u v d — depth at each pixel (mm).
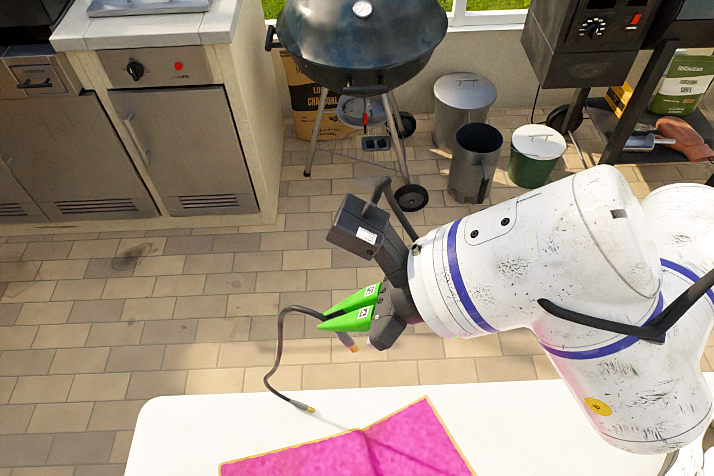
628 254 297
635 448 382
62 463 1486
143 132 1612
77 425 1556
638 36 1517
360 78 1527
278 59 2219
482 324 373
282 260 1940
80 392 1624
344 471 770
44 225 2009
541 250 325
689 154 1888
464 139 2038
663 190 474
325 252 1959
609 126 2031
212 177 1791
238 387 1622
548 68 1611
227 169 1761
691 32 1470
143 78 1447
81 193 1834
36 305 1839
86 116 1552
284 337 1731
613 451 782
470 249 361
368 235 384
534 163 2001
